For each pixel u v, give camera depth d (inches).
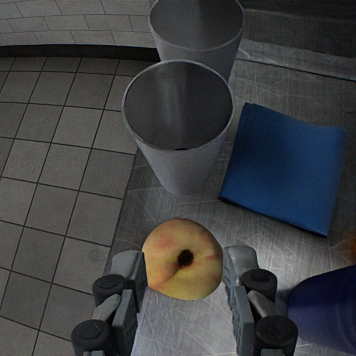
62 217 55.74
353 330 7.04
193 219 14.80
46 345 51.93
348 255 12.74
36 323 53.08
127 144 55.66
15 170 59.97
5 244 57.33
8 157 60.99
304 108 14.50
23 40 60.13
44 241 55.64
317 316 9.35
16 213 58.04
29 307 53.92
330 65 14.57
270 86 15.15
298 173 13.73
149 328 14.30
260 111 14.73
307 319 10.31
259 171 14.22
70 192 56.33
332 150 13.03
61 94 61.18
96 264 52.70
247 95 15.35
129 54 57.62
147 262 12.57
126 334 4.23
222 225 14.44
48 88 62.27
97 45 57.20
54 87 61.97
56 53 62.45
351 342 7.40
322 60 14.74
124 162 55.11
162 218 15.16
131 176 15.94
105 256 52.62
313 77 14.67
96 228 53.92
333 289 8.55
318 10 22.74
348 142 13.64
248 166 14.35
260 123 14.61
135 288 5.02
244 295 4.13
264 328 3.49
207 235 12.18
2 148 61.79
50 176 57.91
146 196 15.55
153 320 14.33
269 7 24.16
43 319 52.94
